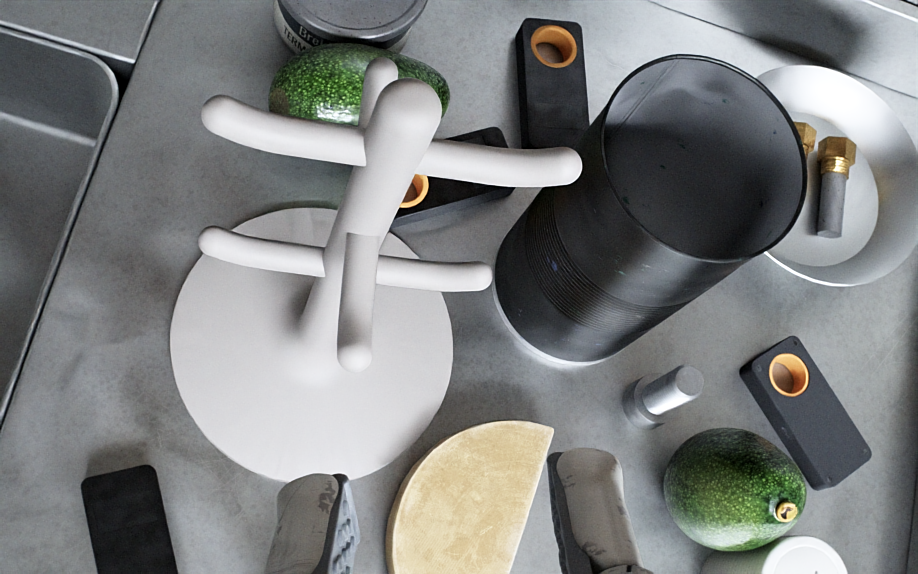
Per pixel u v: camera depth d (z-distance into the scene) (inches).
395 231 27.00
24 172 30.35
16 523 23.12
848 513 27.47
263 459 24.41
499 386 26.43
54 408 24.01
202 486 24.24
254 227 25.94
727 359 27.97
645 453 26.75
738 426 27.50
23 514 23.21
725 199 23.78
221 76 27.18
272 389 24.64
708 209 24.54
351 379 25.05
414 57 28.51
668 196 25.72
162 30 27.19
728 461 23.25
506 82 28.89
